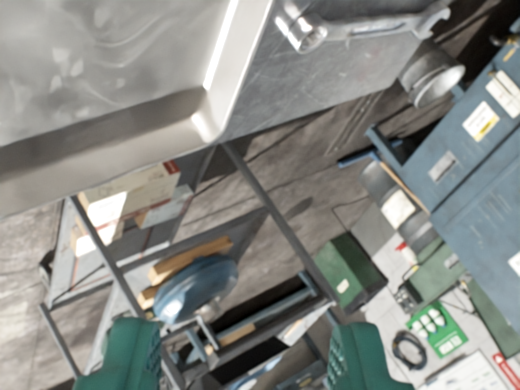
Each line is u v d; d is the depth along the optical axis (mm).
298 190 3913
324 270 5612
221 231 2065
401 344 5511
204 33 553
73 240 2303
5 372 3594
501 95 2984
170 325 2740
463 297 4797
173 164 2231
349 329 161
